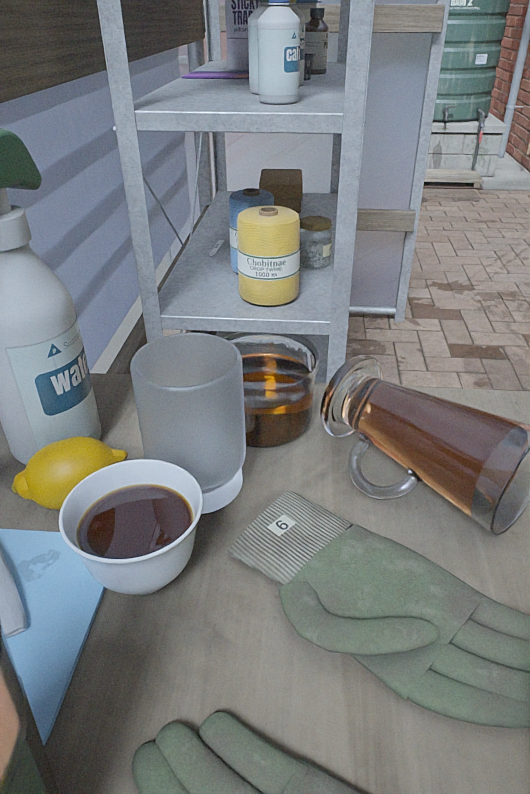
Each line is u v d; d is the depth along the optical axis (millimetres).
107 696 293
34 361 381
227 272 1362
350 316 2539
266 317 1170
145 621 329
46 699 288
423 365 2200
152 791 251
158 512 342
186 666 307
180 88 1192
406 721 283
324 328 1163
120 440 464
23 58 779
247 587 348
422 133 2053
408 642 298
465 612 321
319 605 324
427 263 3051
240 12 1396
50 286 377
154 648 315
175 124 963
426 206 3886
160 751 265
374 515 396
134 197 1036
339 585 339
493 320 2511
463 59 4109
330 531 374
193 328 1187
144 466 356
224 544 375
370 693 295
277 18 931
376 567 346
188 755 261
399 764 267
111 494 353
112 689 296
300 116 941
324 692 295
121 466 353
